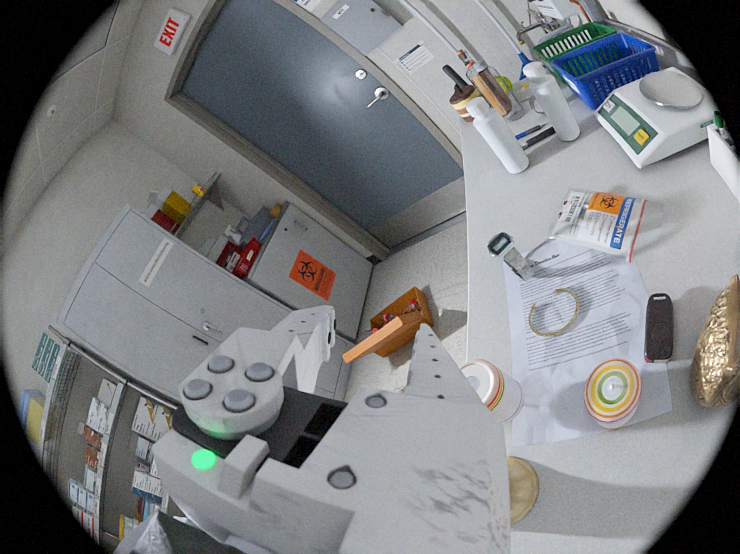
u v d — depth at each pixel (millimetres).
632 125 256
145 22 818
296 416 55
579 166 359
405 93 1297
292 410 57
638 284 226
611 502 138
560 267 320
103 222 1373
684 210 194
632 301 226
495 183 496
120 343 1029
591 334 251
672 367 159
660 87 197
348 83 1371
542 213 382
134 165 1609
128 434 1149
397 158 1749
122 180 1521
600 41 316
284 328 101
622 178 288
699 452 89
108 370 938
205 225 1998
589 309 265
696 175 181
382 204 2094
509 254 330
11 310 660
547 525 170
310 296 1976
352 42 1043
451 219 2071
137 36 890
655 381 169
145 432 1134
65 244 1111
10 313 648
